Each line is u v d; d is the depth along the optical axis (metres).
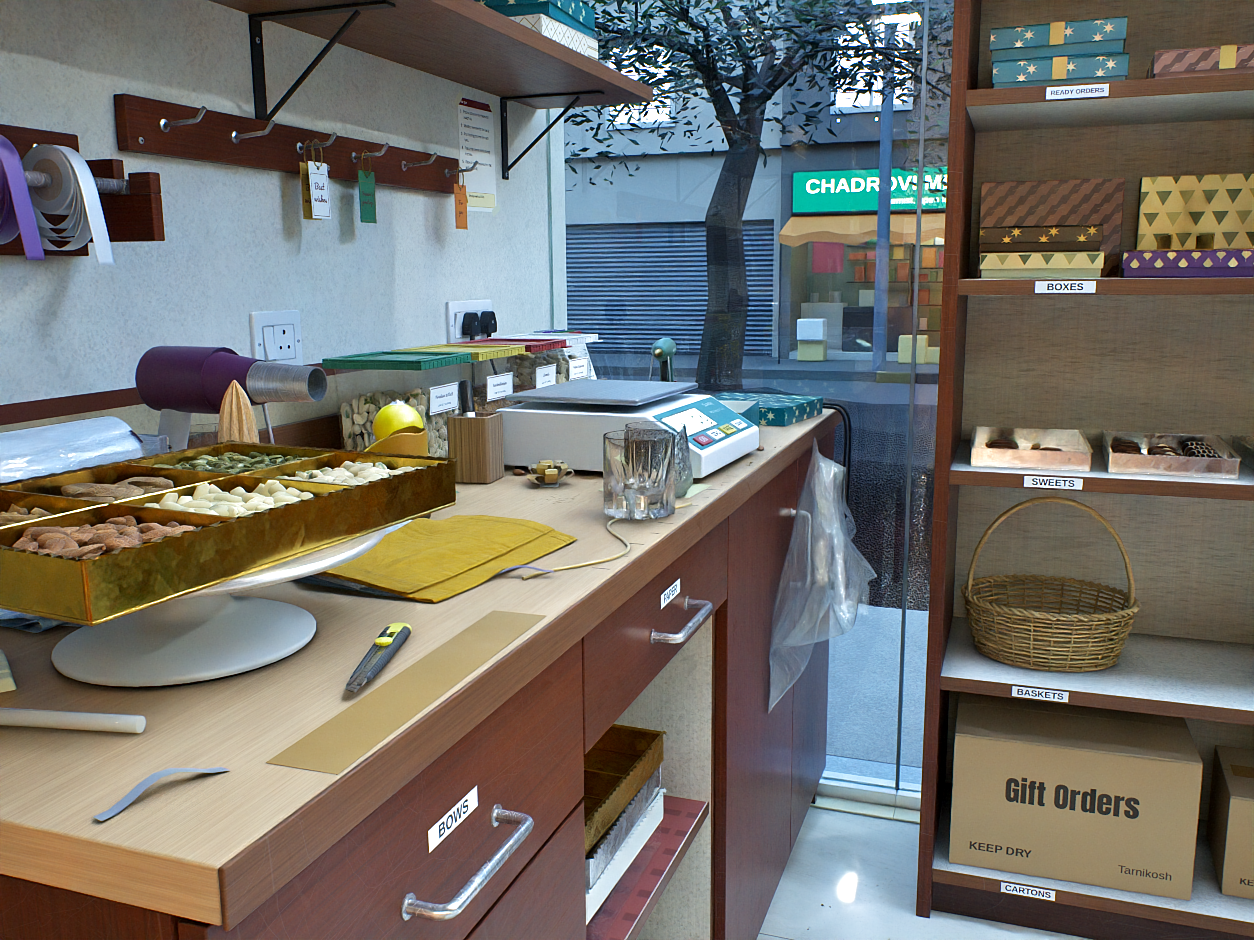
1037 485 1.808
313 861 0.607
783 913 2.020
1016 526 2.179
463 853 0.779
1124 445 1.934
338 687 0.737
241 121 1.472
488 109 2.175
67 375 1.246
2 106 1.150
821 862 2.194
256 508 0.762
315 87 1.649
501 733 0.829
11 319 1.173
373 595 0.948
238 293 1.511
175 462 0.954
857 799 2.436
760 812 1.763
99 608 0.604
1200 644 2.067
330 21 1.545
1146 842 1.880
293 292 1.625
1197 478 1.758
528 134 2.356
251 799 0.580
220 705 0.708
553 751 0.928
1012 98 1.723
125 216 1.204
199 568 0.666
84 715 0.667
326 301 1.703
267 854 0.544
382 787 0.643
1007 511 1.999
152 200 1.189
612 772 1.353
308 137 1.611
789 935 1.953
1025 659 1.973
